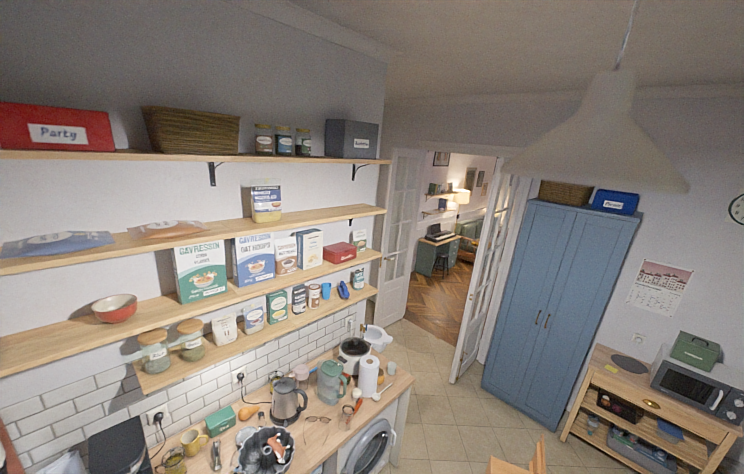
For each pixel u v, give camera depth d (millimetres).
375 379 1841
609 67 1788
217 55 1203
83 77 958
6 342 966
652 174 414
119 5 969
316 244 1692
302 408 1658
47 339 994
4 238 936
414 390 3107
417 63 2055
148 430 1439
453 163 6026
